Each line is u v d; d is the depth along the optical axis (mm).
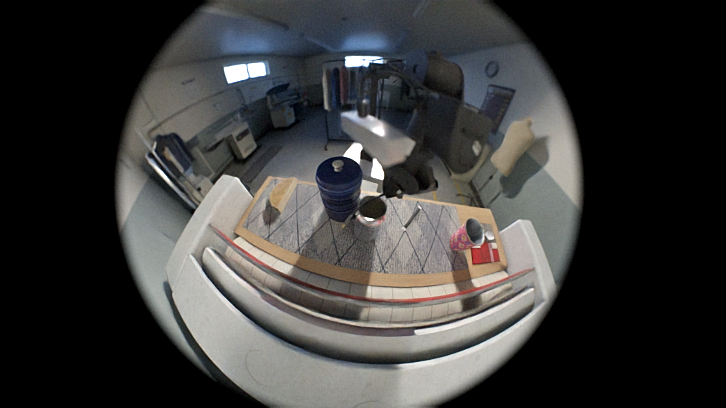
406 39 1438
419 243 286
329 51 2976
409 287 213
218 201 240
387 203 379
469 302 125
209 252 153
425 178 153
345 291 207
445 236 287
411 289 205
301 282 168
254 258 183
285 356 53
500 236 233
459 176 1704
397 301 136
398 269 246
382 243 296
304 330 100
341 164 243
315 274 244
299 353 62
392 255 272
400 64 152
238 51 971
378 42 1975
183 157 765
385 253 277
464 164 90
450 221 318
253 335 64
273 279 202
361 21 968
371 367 50
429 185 148
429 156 147
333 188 232
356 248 289
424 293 186
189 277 81
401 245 288
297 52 2474
